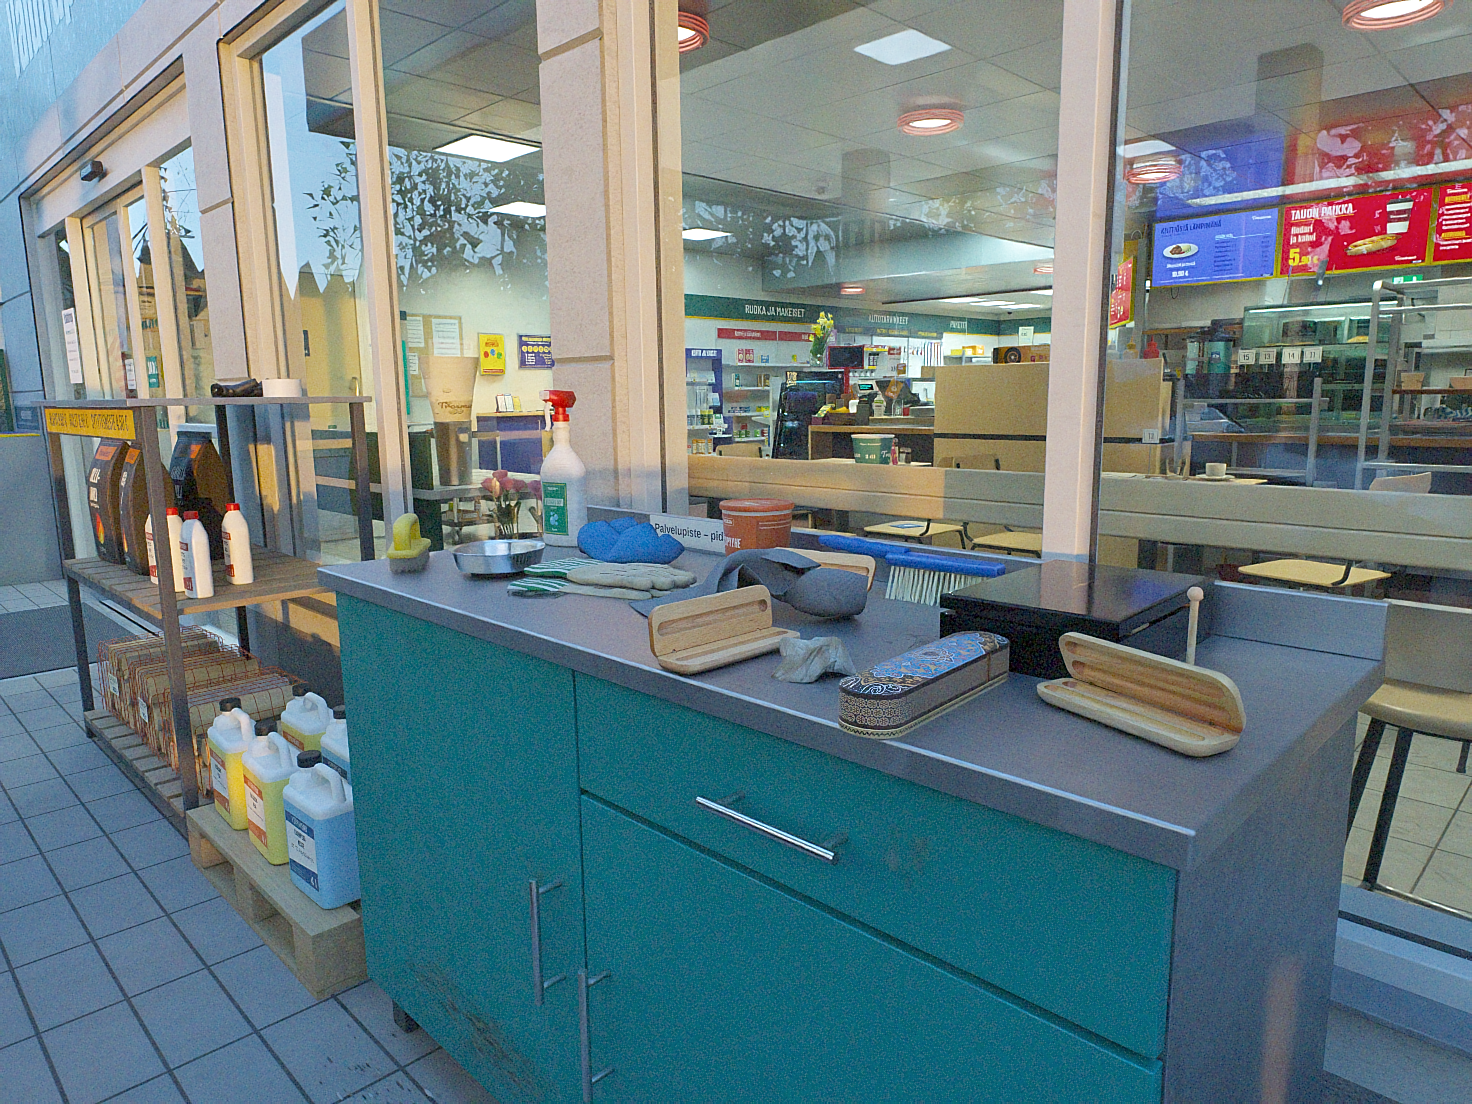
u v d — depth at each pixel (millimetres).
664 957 1052
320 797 1877
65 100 4588
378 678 1503
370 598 1439
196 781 2397
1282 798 818
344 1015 1752
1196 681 749
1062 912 695
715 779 952
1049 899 701
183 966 1910
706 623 1022
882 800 802
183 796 2395
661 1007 1068
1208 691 739
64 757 3040
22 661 4153
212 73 3175
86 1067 1624
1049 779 683
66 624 4831
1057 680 867
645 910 1066
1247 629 1048
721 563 1153
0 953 1964
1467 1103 999
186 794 2383
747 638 1034
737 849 942
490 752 1274
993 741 758
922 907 786
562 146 1885
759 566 1189
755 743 904
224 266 3324
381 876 1595
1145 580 1038
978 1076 767
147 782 2660
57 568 6086
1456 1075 1003
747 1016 963
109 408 2420
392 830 1538
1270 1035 877
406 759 1466
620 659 1010
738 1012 972
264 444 3357
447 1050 1493
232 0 2977
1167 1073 675
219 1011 1768
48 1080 1594
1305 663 958
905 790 783
